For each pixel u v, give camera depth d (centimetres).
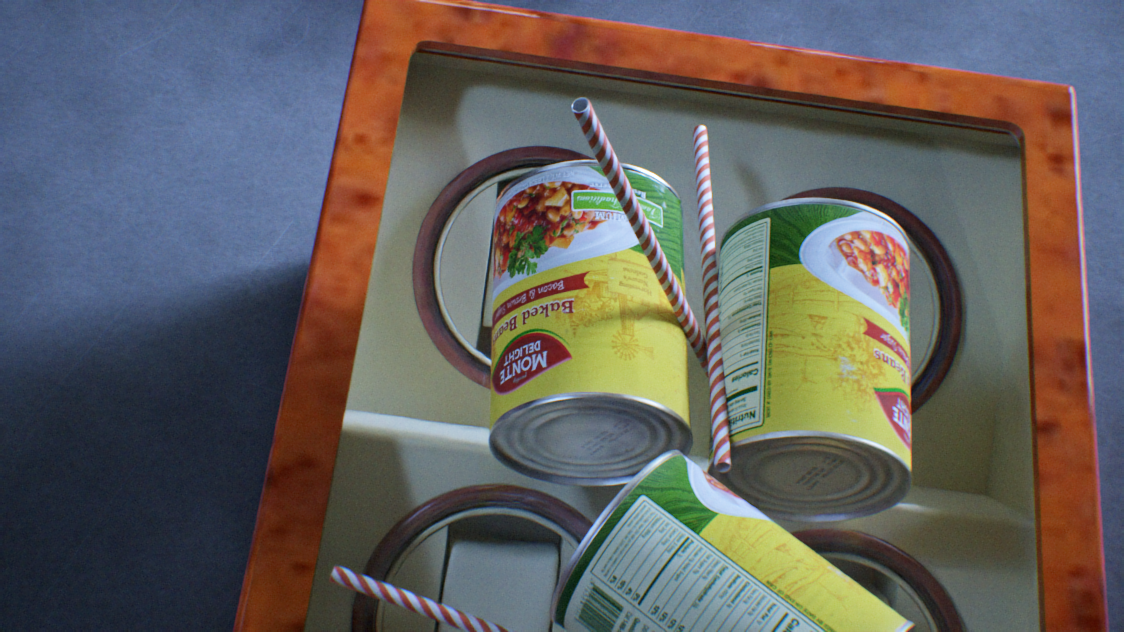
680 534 61.5
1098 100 115.8
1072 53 118.4
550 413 66.3
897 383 67.4
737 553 61.3
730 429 66.7
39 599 85.5
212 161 104.1
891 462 66.4
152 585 86.6
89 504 89.0
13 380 93.1
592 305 66.6
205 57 109.3
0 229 99.3
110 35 109.6
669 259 69.4
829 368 66.2
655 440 68.2
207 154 104.4
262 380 94.8
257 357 95.7
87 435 91.5
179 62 108.8
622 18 115.7
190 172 103.4
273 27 111.6
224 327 96.7
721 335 69.9
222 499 90.0
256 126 106.2
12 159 102.5
